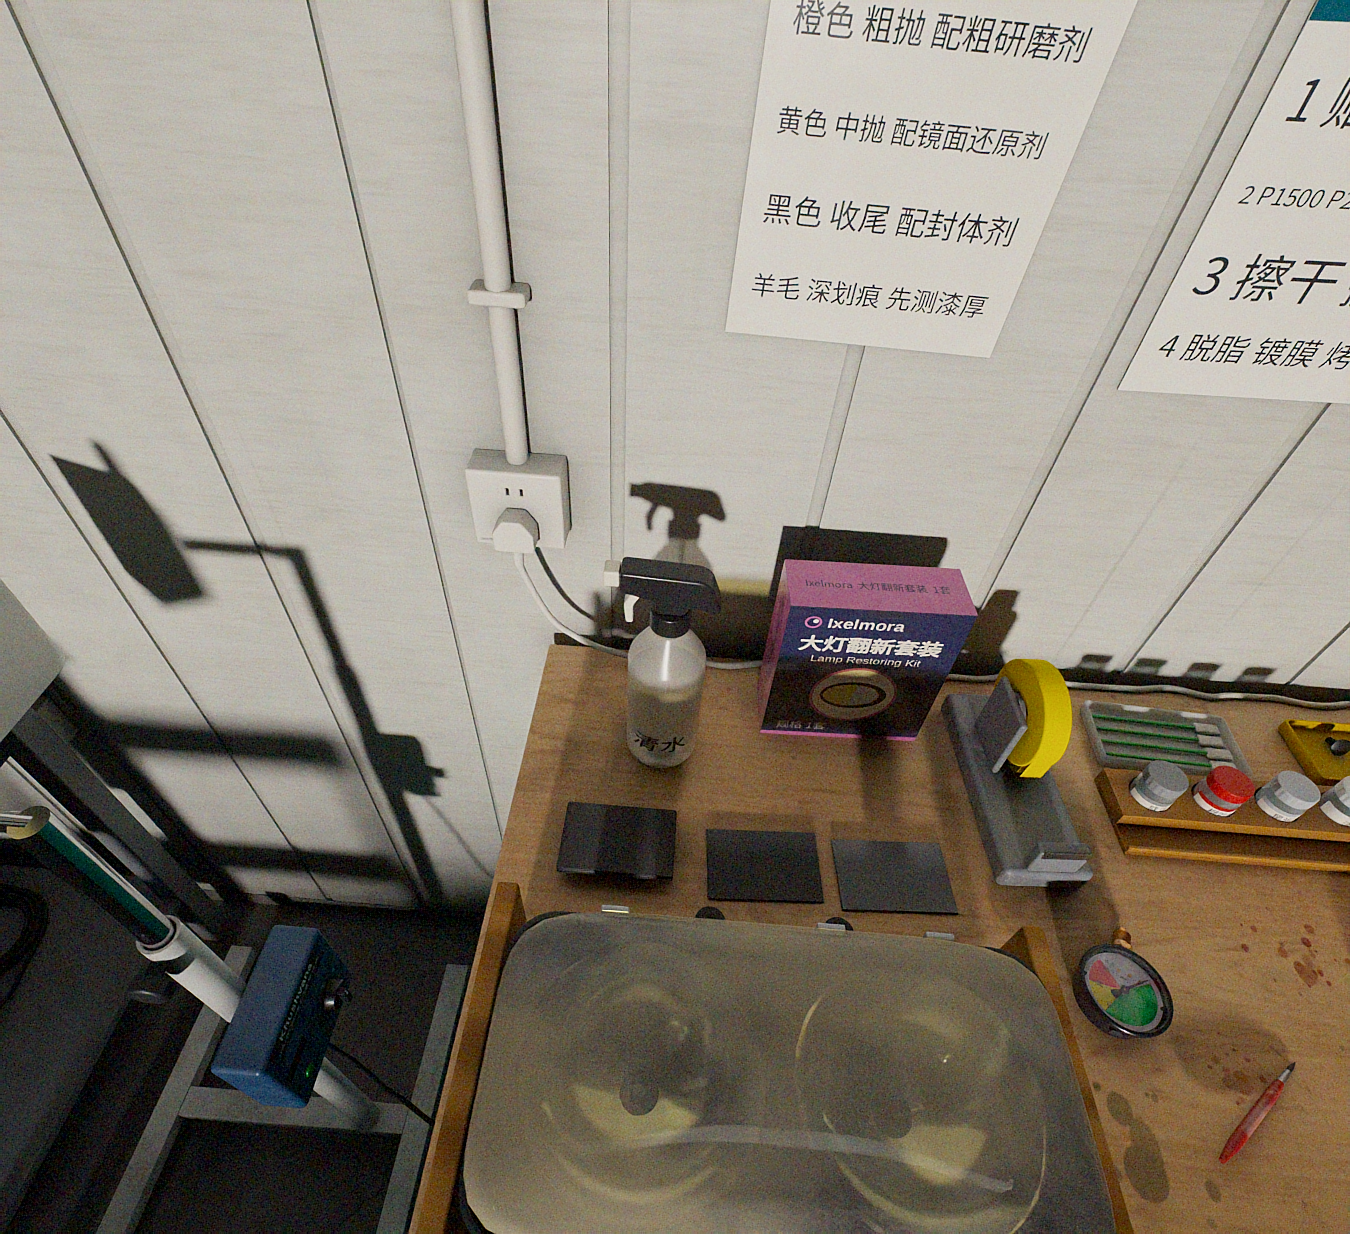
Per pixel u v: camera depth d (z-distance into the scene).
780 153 0.491
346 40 0.464
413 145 0.504
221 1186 1.171
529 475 0.651
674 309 0.572
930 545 0.722
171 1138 1.160
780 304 0.562
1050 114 0.466
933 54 0.448
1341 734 0.788
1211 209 0.498
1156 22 0.433
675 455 0.667
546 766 0.717
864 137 0.481
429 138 0.500
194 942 0.663
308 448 0.688
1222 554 0.707
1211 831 0.694
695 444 0.658
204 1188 1.168
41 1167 1.177
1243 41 0.436
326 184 0.525
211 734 1.052
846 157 0.490
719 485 0.688
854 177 0.498
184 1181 1.173
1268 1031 0.578
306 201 0.534
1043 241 0.521
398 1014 1.357
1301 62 0.439
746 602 0.794
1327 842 0.692
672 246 0.539
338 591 0.824
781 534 0.725
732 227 0.528
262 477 0.716
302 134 0.503
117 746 1.092
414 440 0.679
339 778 1.116
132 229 0.556
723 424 0.642
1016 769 0.692
